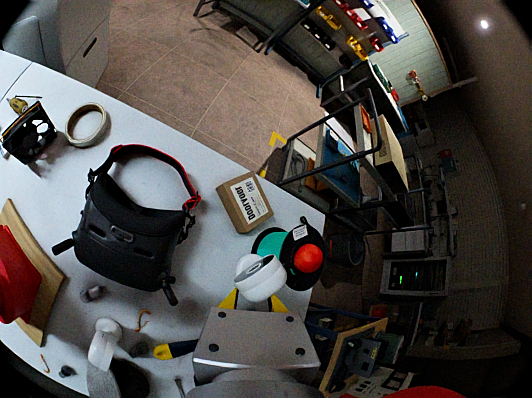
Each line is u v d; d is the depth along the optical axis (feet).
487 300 3.061
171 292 0.675
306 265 0.969
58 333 0.313
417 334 4.139
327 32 4.684
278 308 0.530
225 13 4.675
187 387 0.691
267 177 4.468
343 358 1.258
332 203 5.974
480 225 4.966
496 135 3.206
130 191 0.815
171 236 0.702
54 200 0.504
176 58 3.365
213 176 1.139
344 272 5.864
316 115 6.483
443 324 4.566
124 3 2.081
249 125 4.412
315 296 4.806
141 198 0.850
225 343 0.276
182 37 3.496
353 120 8.837
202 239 1.028
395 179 2.845
